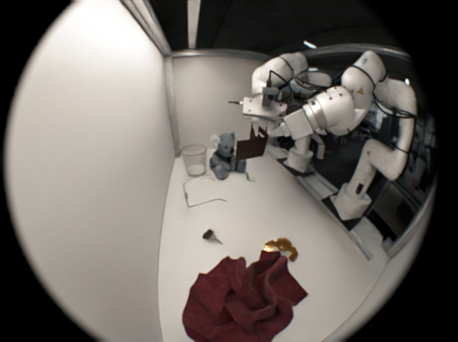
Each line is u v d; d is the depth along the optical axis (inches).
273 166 26.73
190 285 8.16
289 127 9.23
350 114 6.48
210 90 28.34
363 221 10.33
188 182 21.16
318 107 7.88
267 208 16.73
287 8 55.89
